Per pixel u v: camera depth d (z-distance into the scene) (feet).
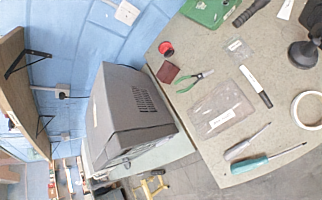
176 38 1.314
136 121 0.933
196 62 1.106
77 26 0.901
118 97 0.968
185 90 1.139
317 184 0.989
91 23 0.972
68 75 1.316
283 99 0.557
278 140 0.554
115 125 0.757
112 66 1.216
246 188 2.254
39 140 1.369
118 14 0.959
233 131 0.813
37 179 4.312
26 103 0.895
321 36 0.243
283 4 0.461
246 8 0.715
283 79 0.558
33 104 1.148
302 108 0.453
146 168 1.740
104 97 0.904
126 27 1.246
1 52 0.336
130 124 0.865
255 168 0.636
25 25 0.525
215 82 0.959
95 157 1.179
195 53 1.118
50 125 1.833
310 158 1.276
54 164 5.838
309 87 0.420
